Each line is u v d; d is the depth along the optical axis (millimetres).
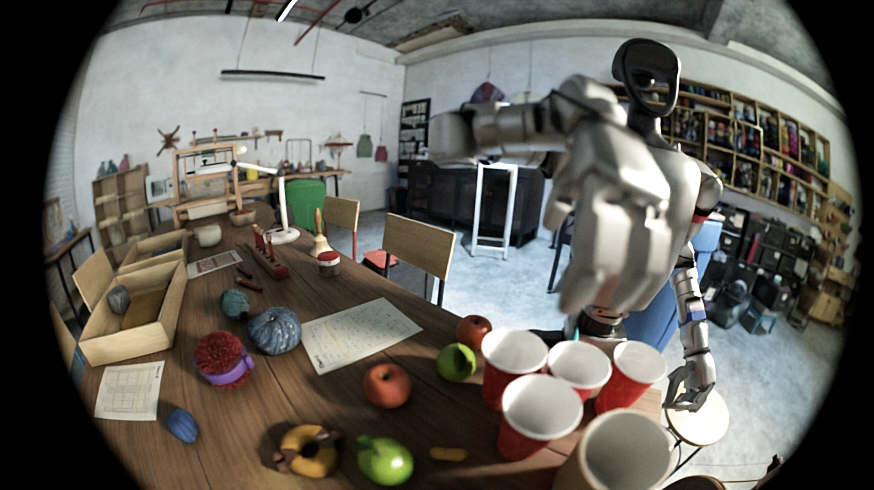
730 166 1466
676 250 286
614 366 230
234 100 2111
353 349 368
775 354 563
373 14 2522
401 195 4333
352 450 193
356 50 3302
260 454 142
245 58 1968
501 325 1547
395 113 4430
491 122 245
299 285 542
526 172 2668
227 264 575
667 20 1410
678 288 357
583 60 2426
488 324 392
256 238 649
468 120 284
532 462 189
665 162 263
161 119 1300
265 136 2673
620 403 213
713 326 1226
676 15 1219
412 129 4342
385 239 1018
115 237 903
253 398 218
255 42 1964
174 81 1248
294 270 614
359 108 3784
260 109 2473
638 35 1793
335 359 338
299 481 130
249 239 802
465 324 387
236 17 1513
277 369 286
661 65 224
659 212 144
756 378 526
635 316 1022
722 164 1537
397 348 387
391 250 990
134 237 1162
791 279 851
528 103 239
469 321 396
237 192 1160
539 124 239
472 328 379
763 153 1175
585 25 2007
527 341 292
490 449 213
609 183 131
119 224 1028
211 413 158
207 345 206
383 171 4605
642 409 230
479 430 242
